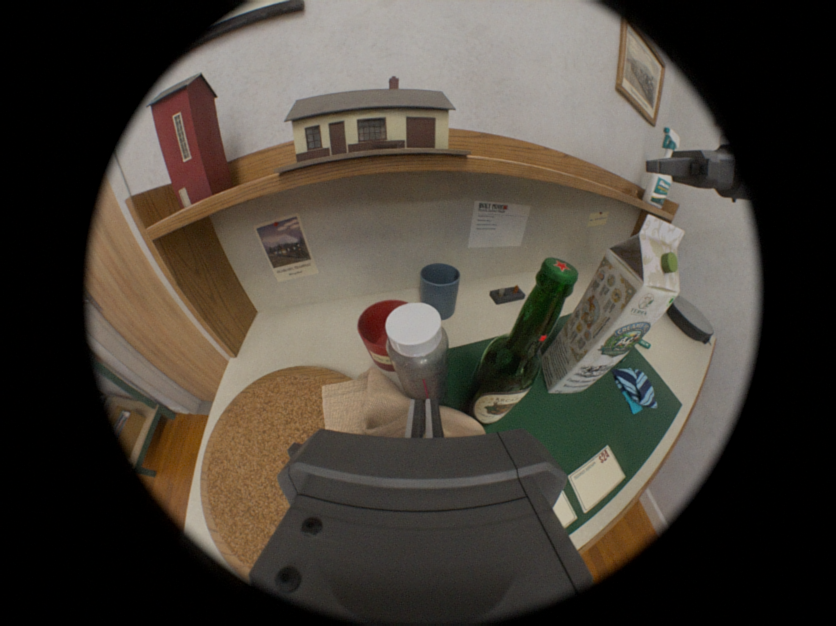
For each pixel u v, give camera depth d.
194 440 0.567
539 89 0.237
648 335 0.299
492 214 0.379
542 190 0.363
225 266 0.277
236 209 0.240
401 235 0.366
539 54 0.185
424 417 0.115
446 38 0.167
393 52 0.175
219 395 0.210
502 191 0.351
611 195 0.247
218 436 0.138
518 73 0.215
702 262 0.292
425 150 0.161
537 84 0.230
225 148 0.188
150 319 0.367
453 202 0.347
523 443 0.058
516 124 0.286
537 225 0.421
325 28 0.122
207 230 0.224
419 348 0.136
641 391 0.191
